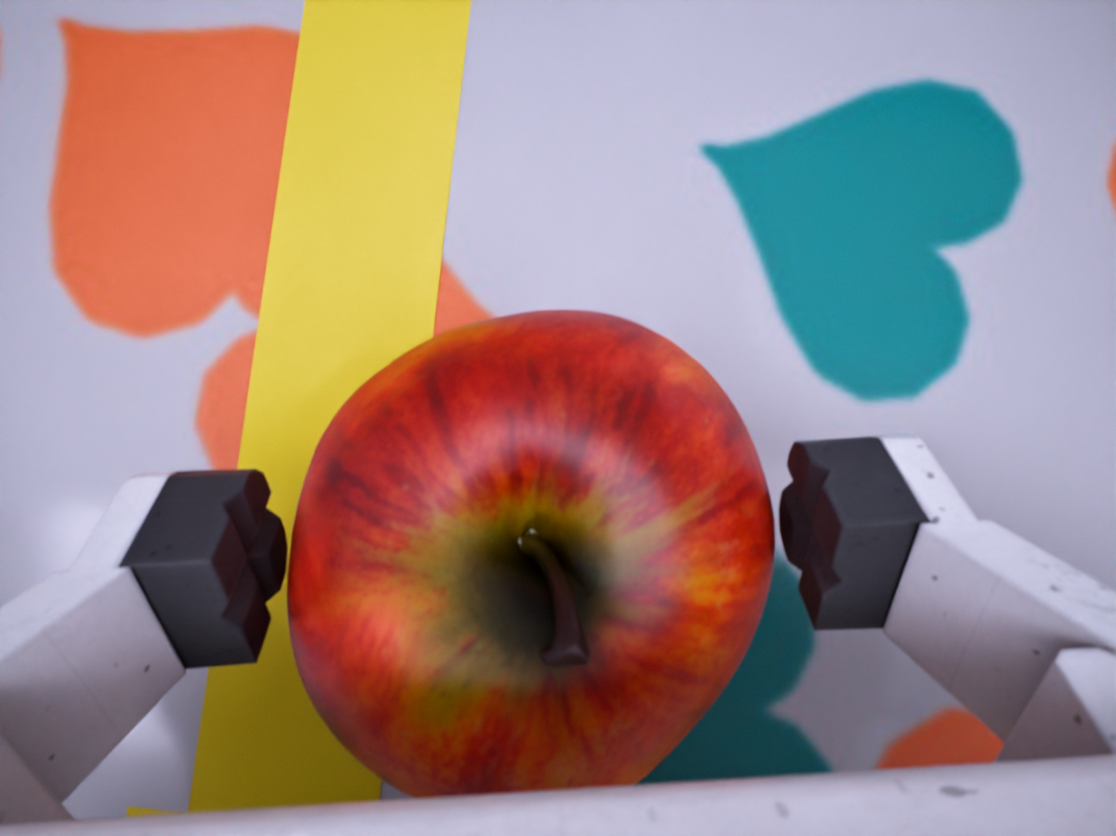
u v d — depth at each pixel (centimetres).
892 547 8.2
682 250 14.7
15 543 13.5
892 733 13.8
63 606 7.3
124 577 7.7
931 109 15.3
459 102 14.9
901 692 13.9
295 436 13.9
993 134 15.3
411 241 14.5
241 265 14.3
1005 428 14.6
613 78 15.1
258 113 14.7
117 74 14.6
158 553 7.9
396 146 14.7
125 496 8.6
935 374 14.7
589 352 8.8
